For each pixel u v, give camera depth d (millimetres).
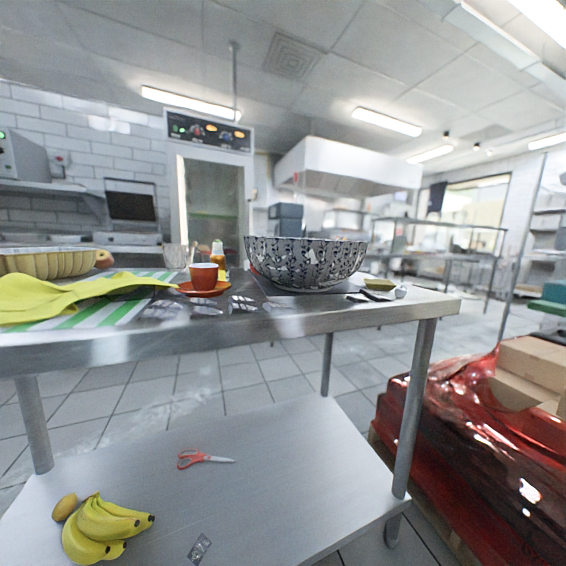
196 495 709
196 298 435
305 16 1939
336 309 439
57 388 1453
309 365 1854
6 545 579
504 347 1003
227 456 838
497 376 950
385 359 2006
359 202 6274
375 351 2143
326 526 648
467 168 5476
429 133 3900
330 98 3059
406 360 2007
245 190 1798
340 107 3256
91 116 1932
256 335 376
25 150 1610
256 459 832
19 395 683
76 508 662
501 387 918
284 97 3087
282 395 1490
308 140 3514
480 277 5143
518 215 4628
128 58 2517
